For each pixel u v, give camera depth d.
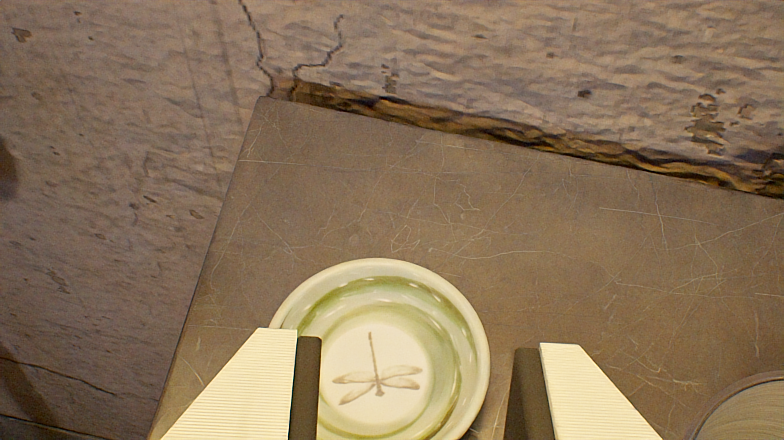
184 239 0.905
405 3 0.618
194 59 0.702
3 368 1.253
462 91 0.672
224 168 0.802
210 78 0.715
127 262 0.962
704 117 0.644
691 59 0.607
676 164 0.686
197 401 0.102
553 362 0.110
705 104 0.635
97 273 0.993
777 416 0.523
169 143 0.790
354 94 0.697
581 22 0.601
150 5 0.667
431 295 0.610
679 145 0.670
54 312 1.088
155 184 0.841
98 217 0.905
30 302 1.080
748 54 0.594
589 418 0.104
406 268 0.609
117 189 0.860
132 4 0.670
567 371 0.109
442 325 0.609
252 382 0.105
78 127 0.798
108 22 0.689
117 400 1.260
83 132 0.802
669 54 0.607
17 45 0.730
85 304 1.056
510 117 0.682
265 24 0.659
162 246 0.923
